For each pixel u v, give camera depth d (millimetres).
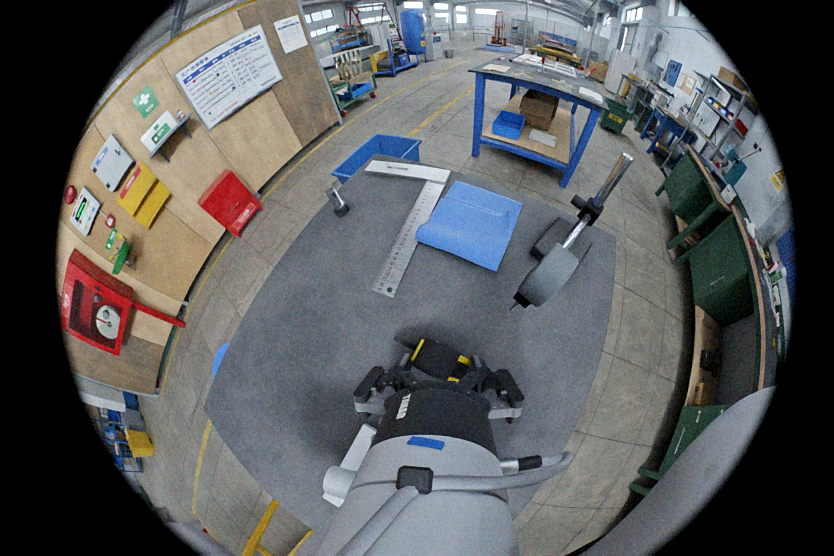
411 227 381
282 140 1731
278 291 354
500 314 302
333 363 290
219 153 1178
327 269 364
